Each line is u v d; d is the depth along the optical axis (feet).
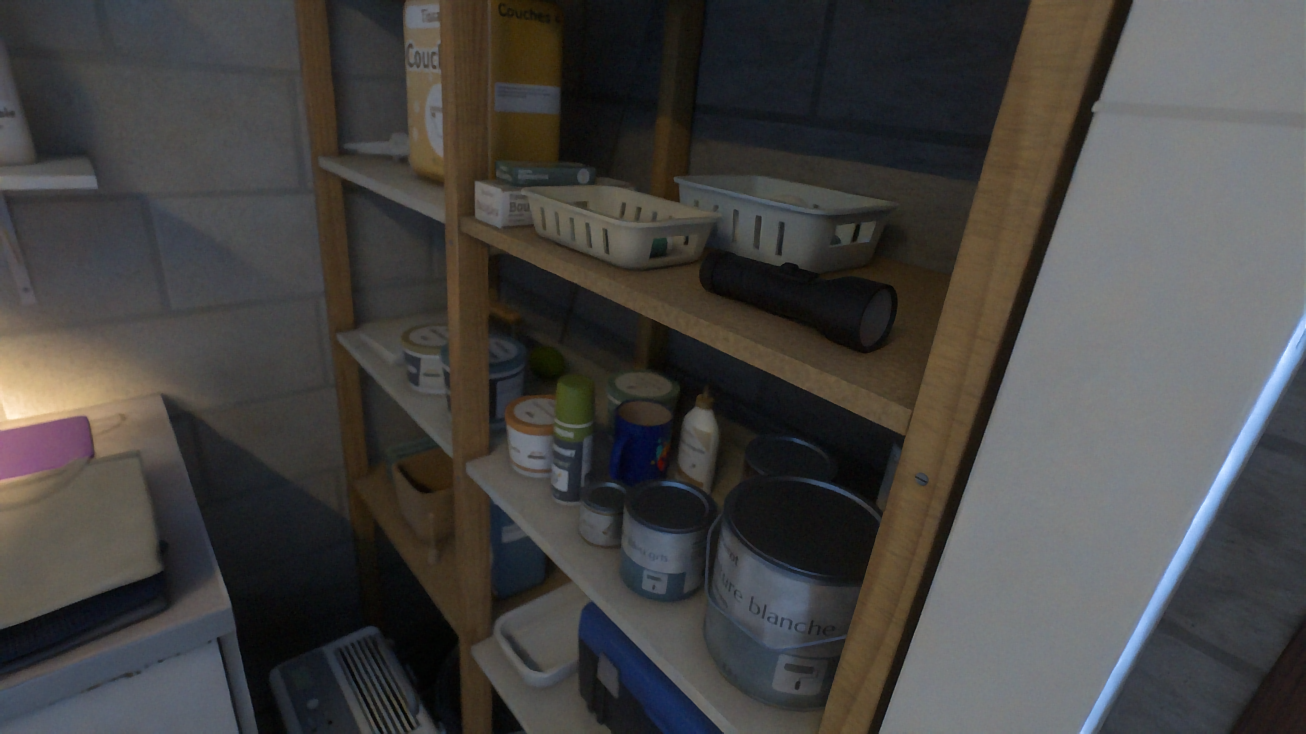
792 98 2.737
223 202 3.803
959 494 1.247
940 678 1.257
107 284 3.596
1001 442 1.079
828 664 1.851
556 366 3.831
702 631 2.195
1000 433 1.077
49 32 3.102
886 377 1.386
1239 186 0.794
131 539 2.405
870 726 1.466
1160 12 0.818
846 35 2.491
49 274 3.425
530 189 2.310
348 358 4.488
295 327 4.327
